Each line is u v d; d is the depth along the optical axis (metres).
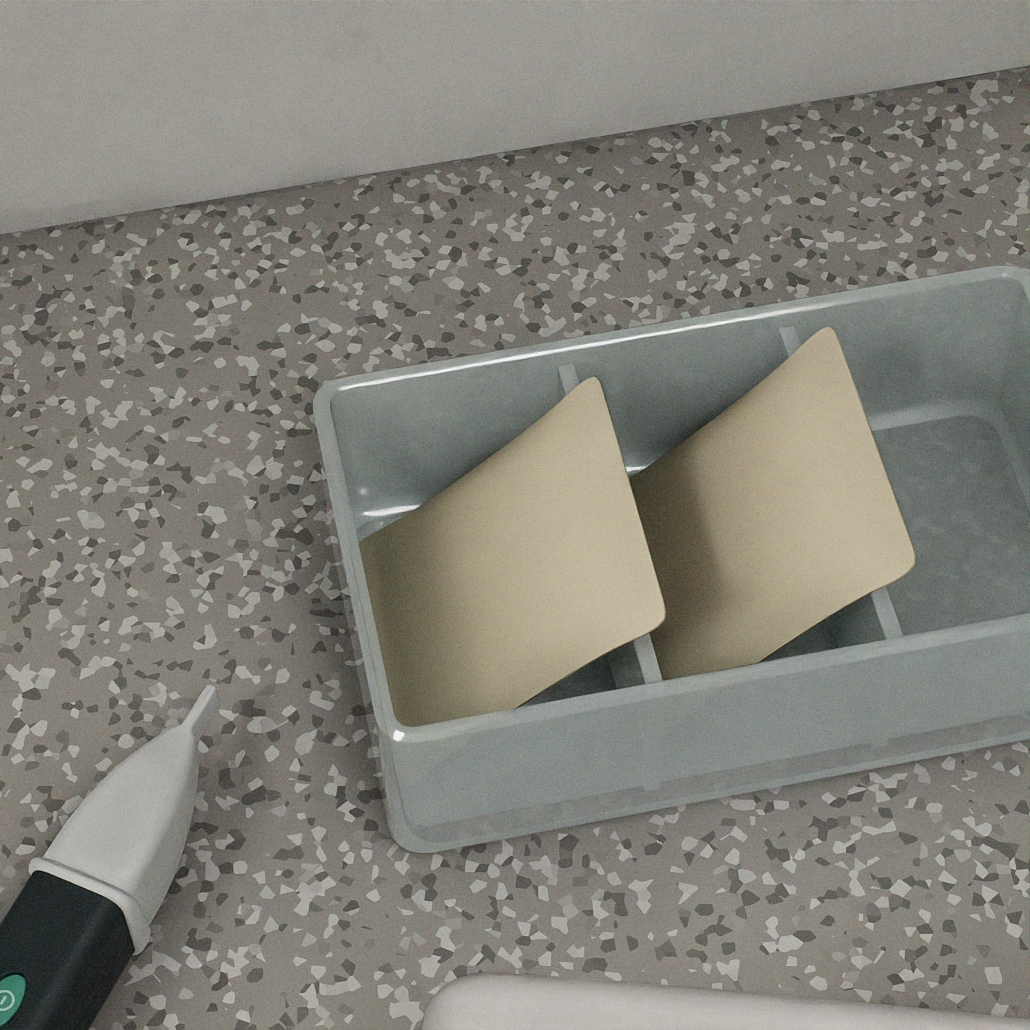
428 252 0.519
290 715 0.456
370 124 0.534
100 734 0.455
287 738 0.454
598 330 0.506
